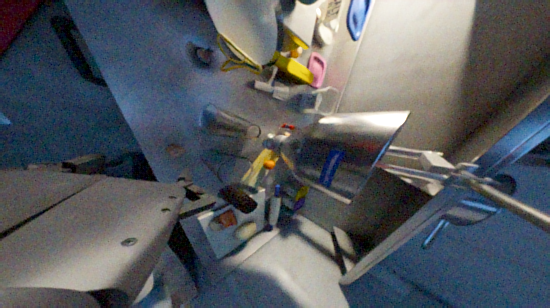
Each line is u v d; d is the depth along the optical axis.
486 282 0.437
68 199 0.066
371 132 0.158
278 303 0.503
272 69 0.371
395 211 0.539
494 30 0.296
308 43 0.305
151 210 0.080
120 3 0.174
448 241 0.467
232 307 0.485
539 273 0.360
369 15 0.413
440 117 0.389
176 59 0.233
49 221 0.054
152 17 0.196
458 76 0.346
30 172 0.078
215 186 0.425
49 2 0.494
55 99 0.589
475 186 0.160
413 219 0.313
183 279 0.506
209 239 0.507
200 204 0.124
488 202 0.258
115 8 0.174
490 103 0.328
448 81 0.359
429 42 0.359
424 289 0.576
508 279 0.403
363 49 0.454
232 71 0.304
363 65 0.468
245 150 0.442
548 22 0.259
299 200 0.760
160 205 0.087
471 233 0.424
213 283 0.542
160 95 0.241
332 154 0.179
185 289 0.514
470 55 0.325
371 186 0.585
